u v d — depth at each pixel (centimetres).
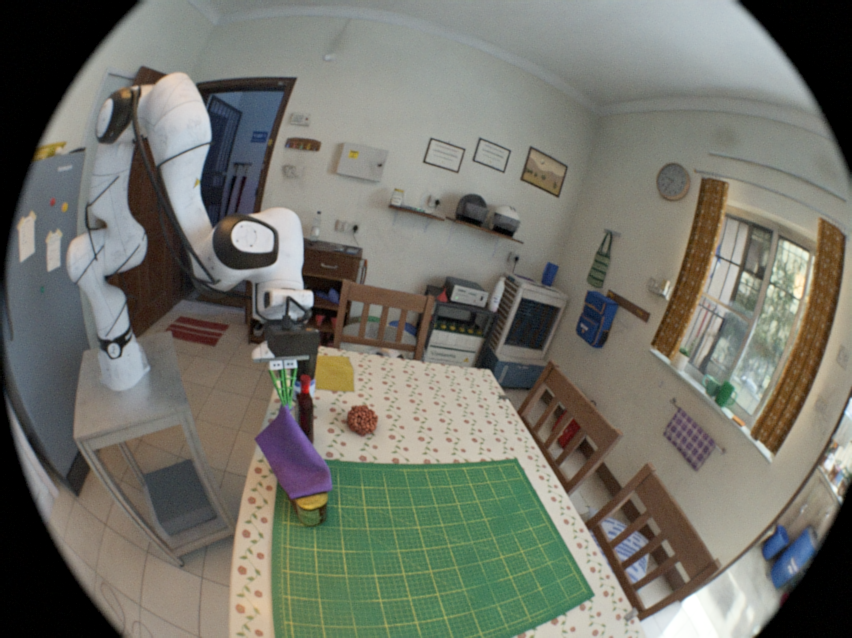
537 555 45.4
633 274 178.4
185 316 196.5
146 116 16.7
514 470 68.9
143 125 18.1
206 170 195.9
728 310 107.7
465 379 105.5
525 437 83.2
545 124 204.7
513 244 250.3
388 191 208.6
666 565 38.4
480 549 45.6
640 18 56.3
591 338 194.4
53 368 28.4
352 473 55.5
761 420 64.3
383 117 180.6
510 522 53.1
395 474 58.9
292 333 34.5
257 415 145.0
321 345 224.8
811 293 39.9
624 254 187.6
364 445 64.4
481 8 108.9
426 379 98.4
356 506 48.3
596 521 66.8
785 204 52.9
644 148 159.7
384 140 189.5
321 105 164.1
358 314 247.2
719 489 82.2
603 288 207.4
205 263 32.4
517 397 251.9
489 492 60.4
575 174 231.0
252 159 277.6
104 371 34.3
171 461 88.4
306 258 185.7
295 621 22.6
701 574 26.5
